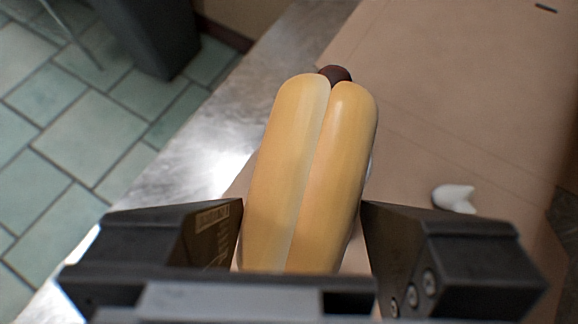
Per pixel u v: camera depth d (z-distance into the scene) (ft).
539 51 1.757
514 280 0.241
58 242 4.217
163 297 0.223
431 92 1.644
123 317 0.230
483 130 1.550
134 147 4.800
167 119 5.006
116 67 5.439
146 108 5.090
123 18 3.962
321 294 0.231
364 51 1.759
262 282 0.231
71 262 0.250
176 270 0.242
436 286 0.255
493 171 1.460
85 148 4.796
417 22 1.849
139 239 0.283
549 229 1.349
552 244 1.323
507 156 1.492
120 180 4.579
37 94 5.206
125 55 5.549
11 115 5.040
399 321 0.223
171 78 5.219
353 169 0.511
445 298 0.253
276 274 0.237
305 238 0.507
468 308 0.260
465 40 1.791
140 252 0.271
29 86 5.273
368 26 1.837
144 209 0.333
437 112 1.593
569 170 1.462
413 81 1.673
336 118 0.518
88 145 4.817
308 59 1.748
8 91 5.232
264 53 1.766
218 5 4.866
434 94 1.638
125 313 0.232
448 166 1.471
